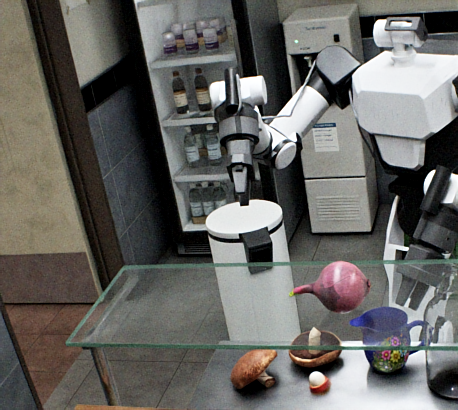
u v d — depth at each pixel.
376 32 1.857
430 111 1.842
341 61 2.000
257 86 1.741
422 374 1.638
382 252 3.993
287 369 1.720
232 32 3.422
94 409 1.203
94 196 3.643
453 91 1.843
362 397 1.601
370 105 1.927
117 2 3.744
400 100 1.866
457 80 1.812
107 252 3.795
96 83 3.546
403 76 1.858
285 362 1.744
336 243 4.145
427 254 1.583
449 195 1.577
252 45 3.537
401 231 2.205
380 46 1.891
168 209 4.043
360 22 3.962
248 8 3.477
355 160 3.959
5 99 3.418
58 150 3.504
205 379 1.728
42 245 3.805
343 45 3.659
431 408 1.540
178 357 3.420
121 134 3.807
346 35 3.630
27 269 3.903
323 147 3.957
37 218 3.726
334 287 1.091
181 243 4.176
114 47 3.729
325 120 3.879
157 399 3.176
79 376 3.392
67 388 3.324
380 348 1.053
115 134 3.744
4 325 2.861
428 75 1.821
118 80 3.763
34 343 3.683
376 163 4.361
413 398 1.575
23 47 3.266
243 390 1.676
